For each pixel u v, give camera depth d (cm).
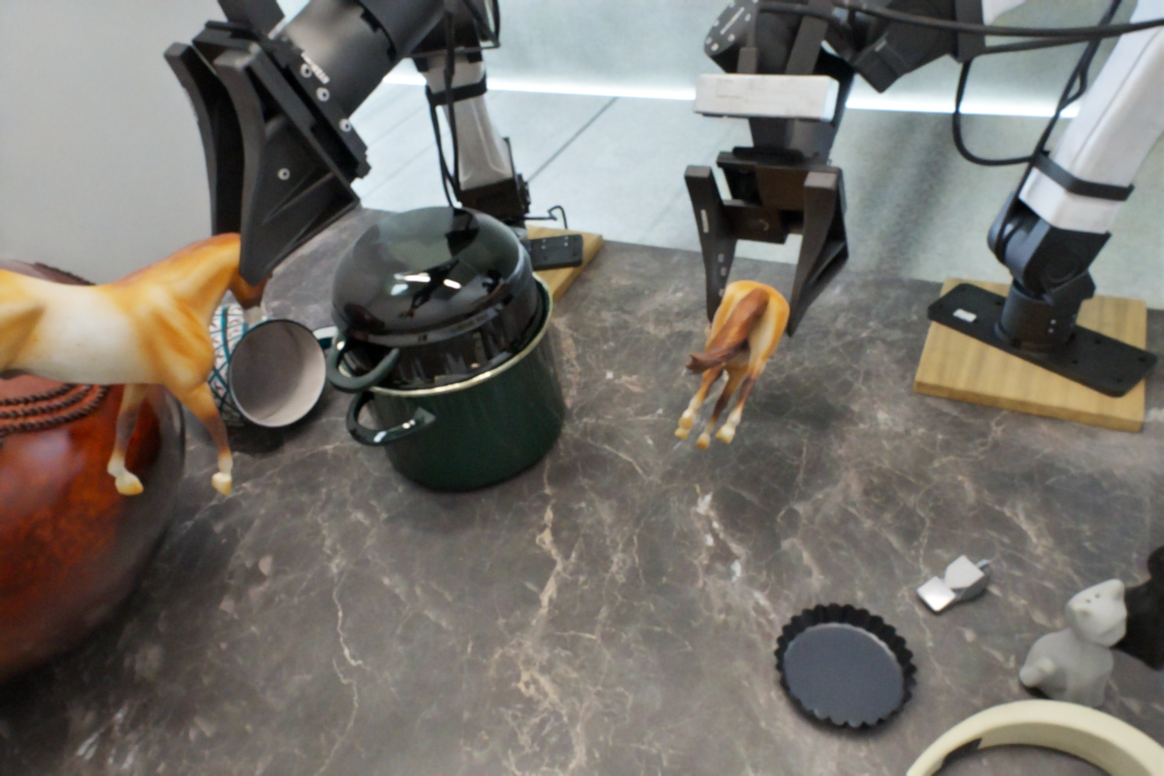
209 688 68.3
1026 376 78.5
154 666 70.8
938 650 61.0
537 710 62.2
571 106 350.8
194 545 81.0
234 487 86.5
